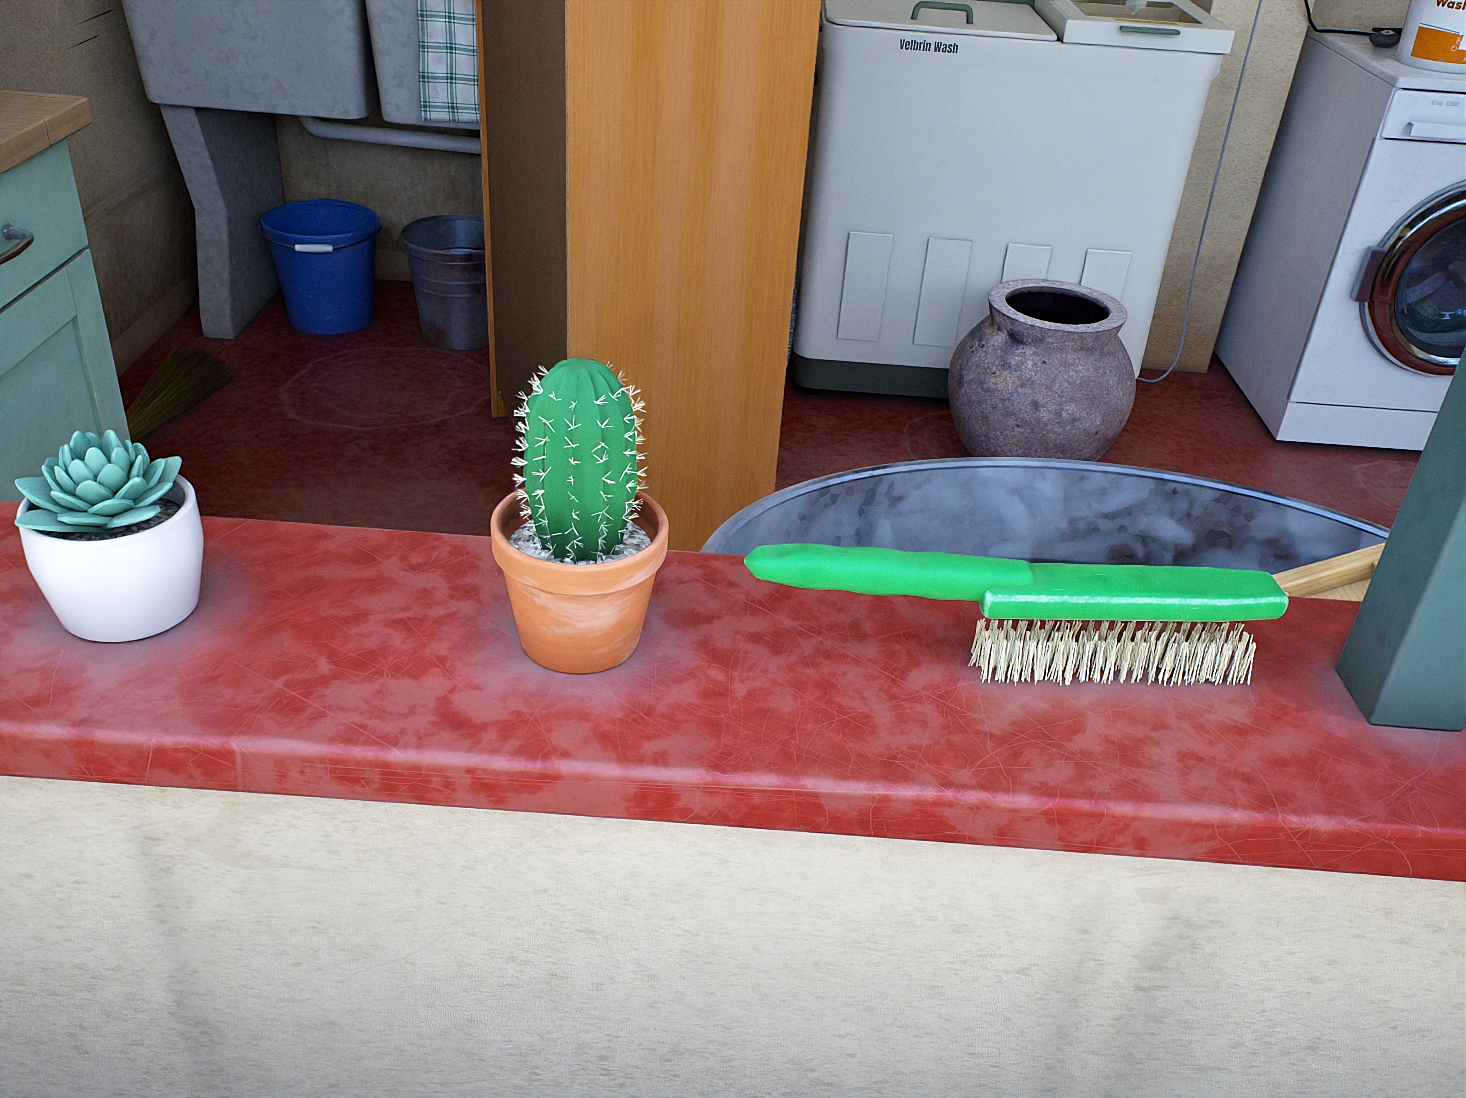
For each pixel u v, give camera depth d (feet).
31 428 5.573
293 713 2.056
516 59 7.300
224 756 2.005
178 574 2.156
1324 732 2.189
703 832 2.194
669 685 2.178
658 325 6.861
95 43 9.167
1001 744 2.106
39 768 2.031
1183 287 10.868
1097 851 2.052
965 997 2.397
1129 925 2.279
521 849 2.230
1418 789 2.082
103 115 9.344
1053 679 2.248
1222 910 2.251
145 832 2.238
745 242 6.771
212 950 2.397
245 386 9.860
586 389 1.962
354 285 10.609
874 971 2.367
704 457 7.403
